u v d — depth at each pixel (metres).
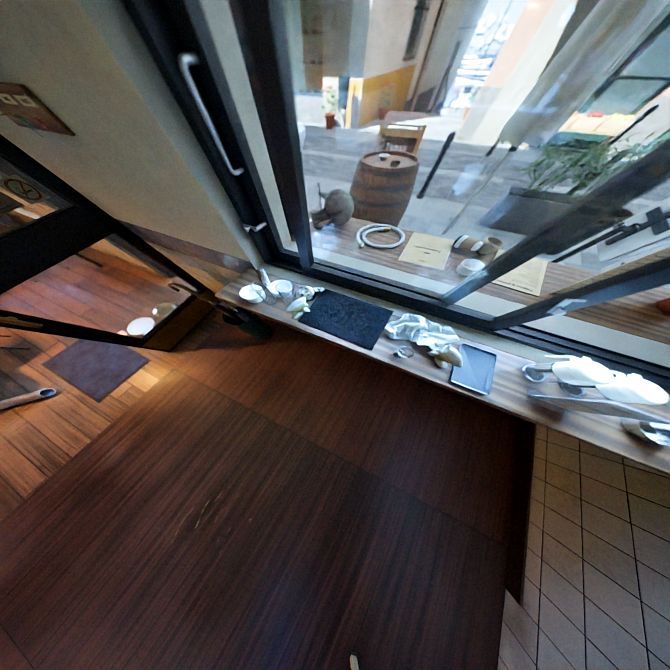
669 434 0.415
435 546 0.967
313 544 0.976
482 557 0.946
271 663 0.796
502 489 1.082
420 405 1.324
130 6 0.230
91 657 0.809
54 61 0.285
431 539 0.981
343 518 1.026
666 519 0.657
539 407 0.462
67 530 1.015
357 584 0.905
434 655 0.801
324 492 1.084
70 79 0.302
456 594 0.886
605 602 0.666
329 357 1.522
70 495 1.091
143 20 0.237
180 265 1.201
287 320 0.607
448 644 0.815
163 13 0.245
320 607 0.871
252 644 0.821
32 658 0.809
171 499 1.076
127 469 1.152
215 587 0.906
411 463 1.150
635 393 0.366
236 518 1.031
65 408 1.342
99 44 0.240
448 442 1.205
